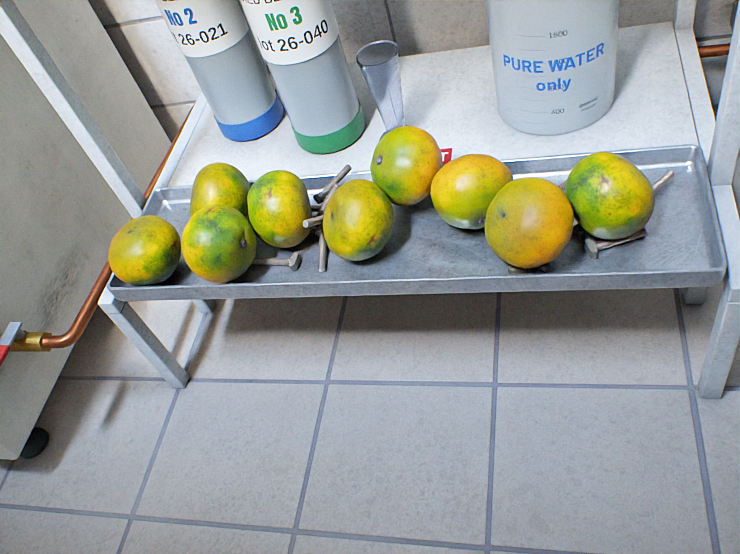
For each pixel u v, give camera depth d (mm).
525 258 582
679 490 658
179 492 797
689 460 674
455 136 781
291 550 719
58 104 694
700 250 594
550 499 684
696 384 721
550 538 661
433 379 806
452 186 623
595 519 661
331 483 755
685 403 711
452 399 783
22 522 825
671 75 753
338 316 903
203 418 855
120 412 895
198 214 668
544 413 744
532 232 567
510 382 778
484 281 613
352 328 885
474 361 807
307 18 688
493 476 714
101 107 972
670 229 617
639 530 645
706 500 648
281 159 836
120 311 765
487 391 778
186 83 1091
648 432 702
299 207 678
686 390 720
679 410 708
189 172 868
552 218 565
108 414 898
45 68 662
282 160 835
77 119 707
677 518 643
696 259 590
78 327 762
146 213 802
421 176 655
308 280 690
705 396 704
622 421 716
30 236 836
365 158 797
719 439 679
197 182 719
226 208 678
